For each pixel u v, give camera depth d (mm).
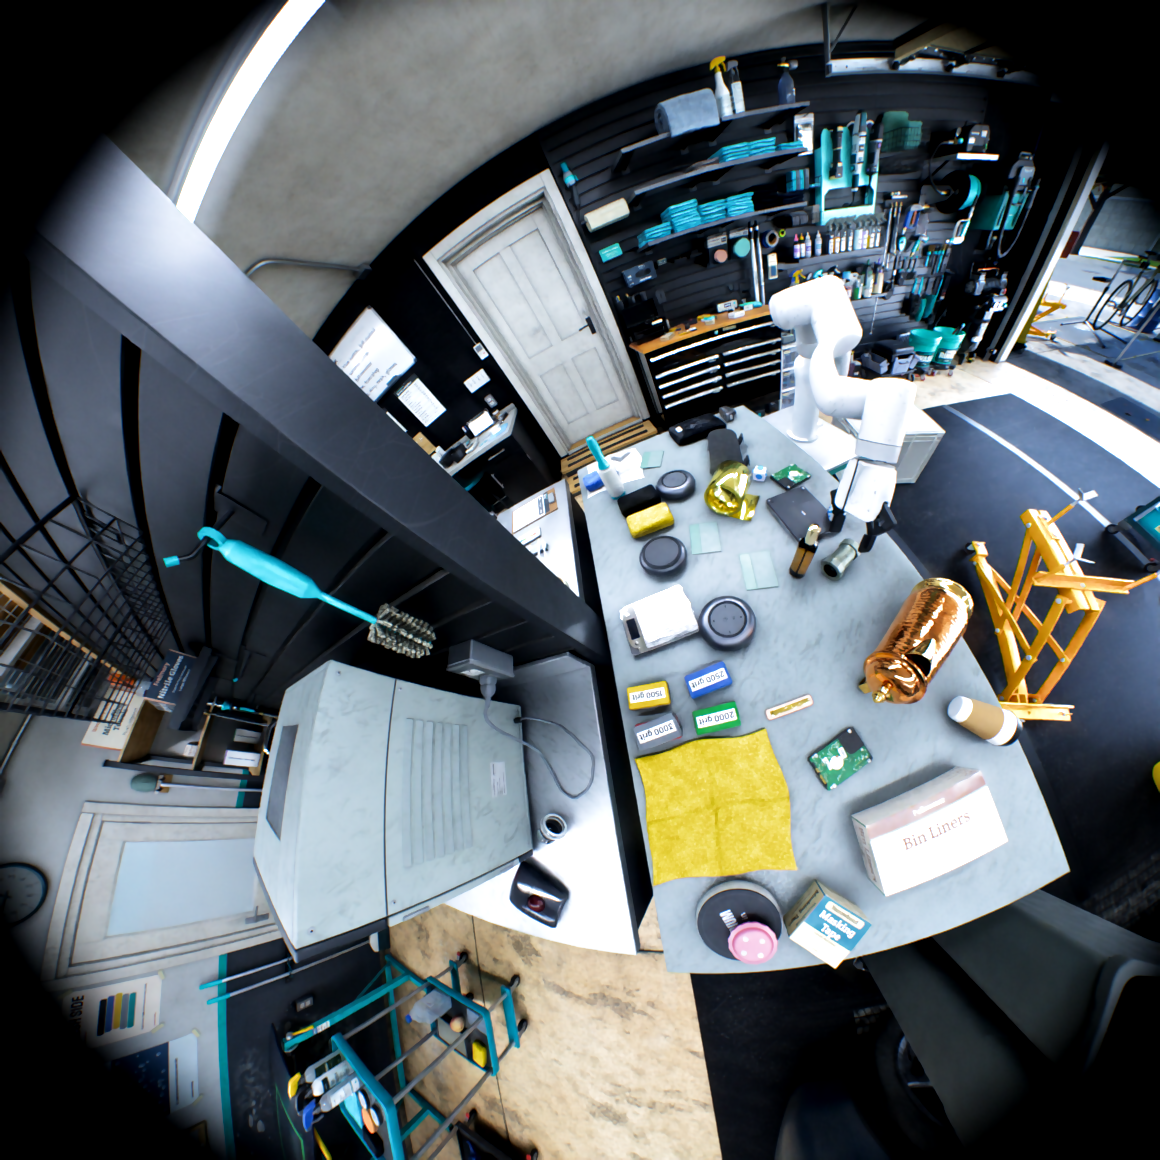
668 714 446
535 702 595
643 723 476
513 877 404
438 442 2121
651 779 431
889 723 294
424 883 217
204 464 86
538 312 1446
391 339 1243
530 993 670
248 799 850
